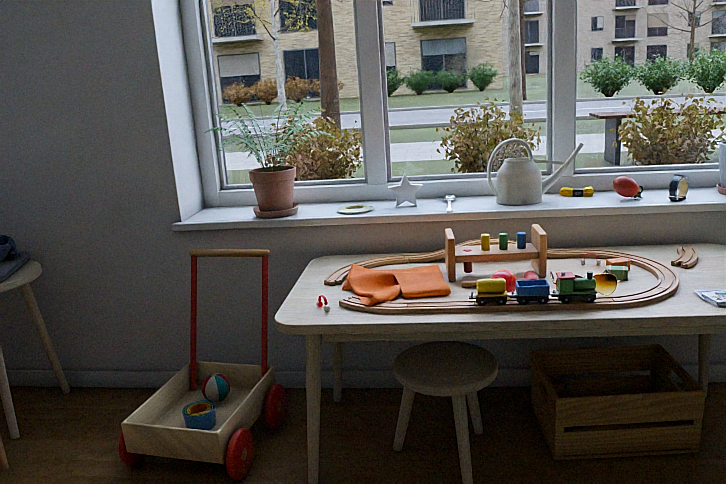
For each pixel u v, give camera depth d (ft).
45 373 6.639
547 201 5.843
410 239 5.828
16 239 6.285
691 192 5.831
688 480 4.501
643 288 4.462
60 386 6.472
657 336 5.822
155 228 6.079
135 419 5.037
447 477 4.779
